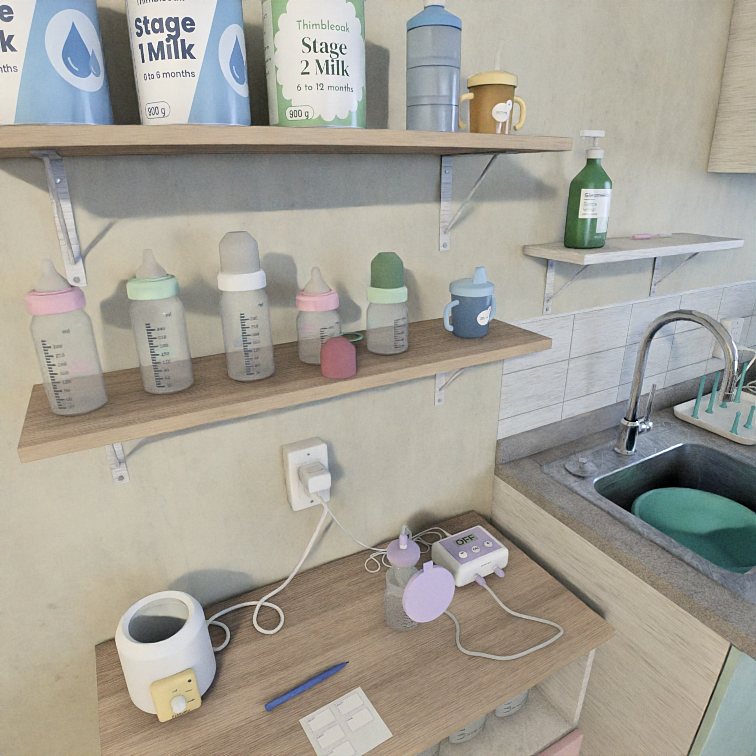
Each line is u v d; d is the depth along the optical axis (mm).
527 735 949
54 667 813
